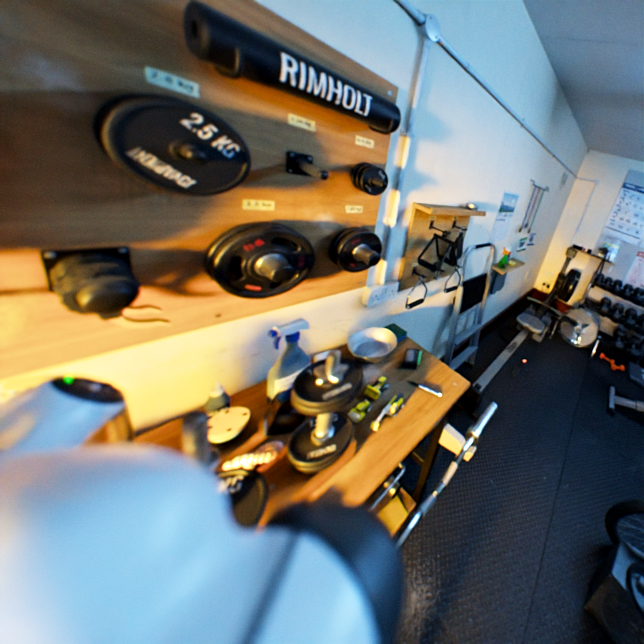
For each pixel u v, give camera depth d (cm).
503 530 127.0
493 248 196.7
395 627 15.0
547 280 401.8
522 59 133.2
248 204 59.4
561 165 272.4
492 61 114.1
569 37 129.3
